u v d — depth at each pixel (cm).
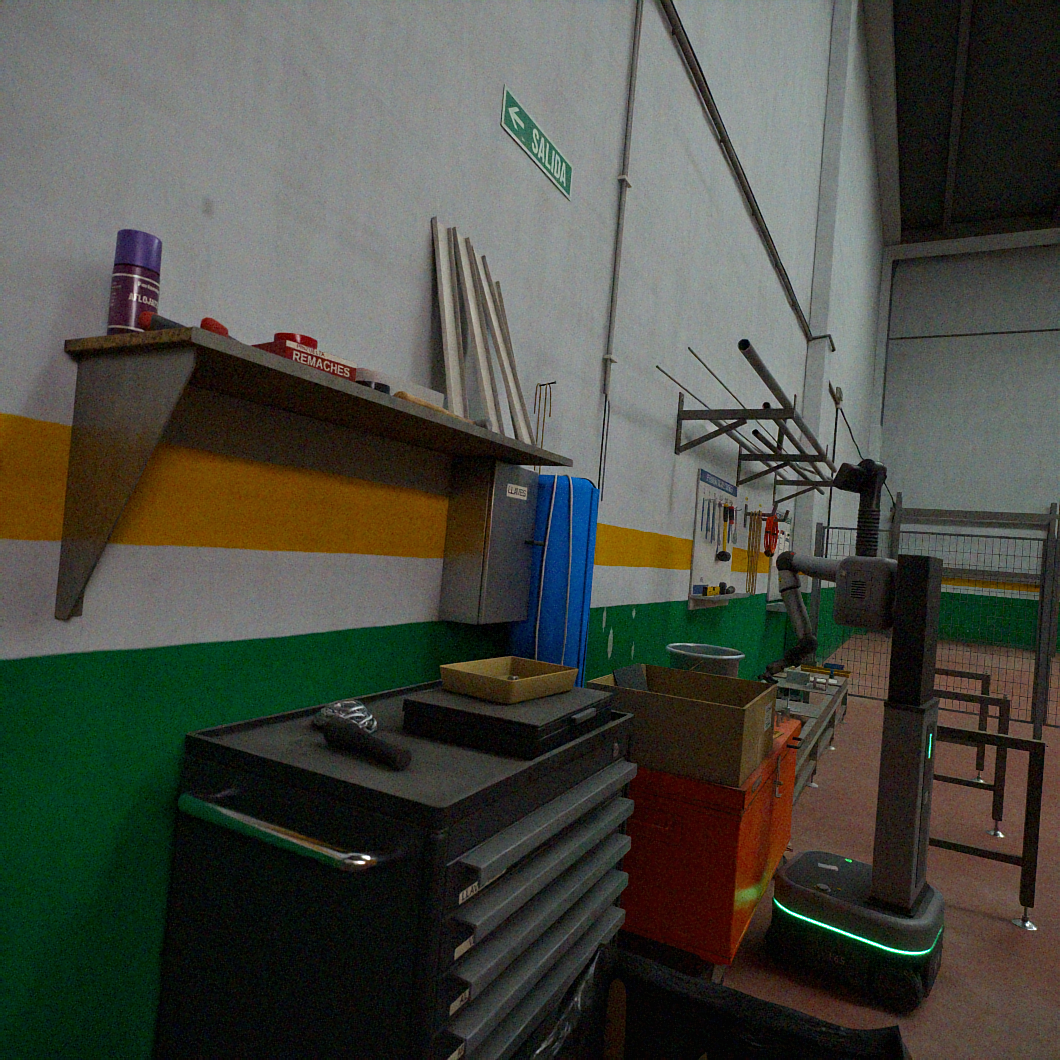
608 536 266.9
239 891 102.3
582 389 238.4
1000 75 1022.8
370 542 150.7
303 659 136.2
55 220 93.0
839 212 681.0
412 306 157.9
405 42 150.2
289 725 124.7
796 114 543.3
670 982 110.9
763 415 314.3
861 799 391.9
